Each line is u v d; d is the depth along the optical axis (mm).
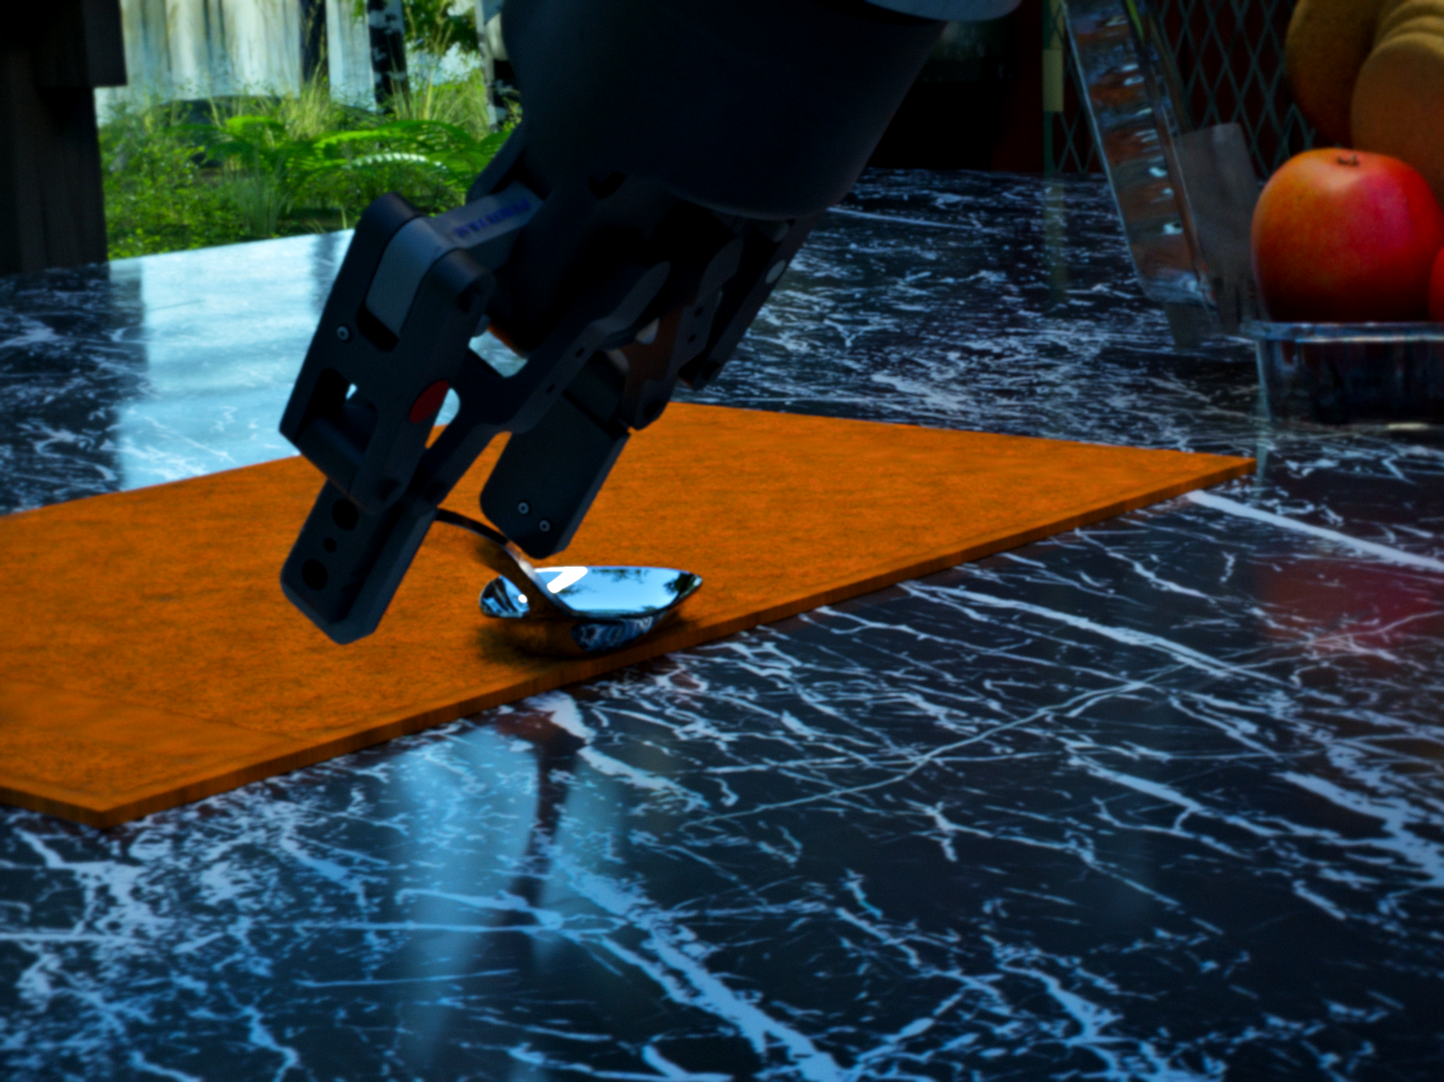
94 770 646
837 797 621
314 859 591
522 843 597
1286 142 2268
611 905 556
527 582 686
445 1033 494
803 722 681
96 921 558
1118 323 1339
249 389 1232
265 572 846
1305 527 878
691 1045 485
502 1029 495
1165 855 575
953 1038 484
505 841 598
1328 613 769
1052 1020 490
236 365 1305
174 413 1174
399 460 543
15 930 555
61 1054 491
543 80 531
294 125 14785
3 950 544
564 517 639
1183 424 1065
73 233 2464
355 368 534
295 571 583
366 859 590
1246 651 732
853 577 812
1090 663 726
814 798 621
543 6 530
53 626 787
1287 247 1067
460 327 524
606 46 520
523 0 536
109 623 789
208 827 616
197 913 561
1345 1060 469
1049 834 590
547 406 567
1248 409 1092
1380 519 886
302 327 1429
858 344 1302
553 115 530
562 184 533
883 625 773
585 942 536
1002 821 600
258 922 554
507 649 743
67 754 660
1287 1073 465
